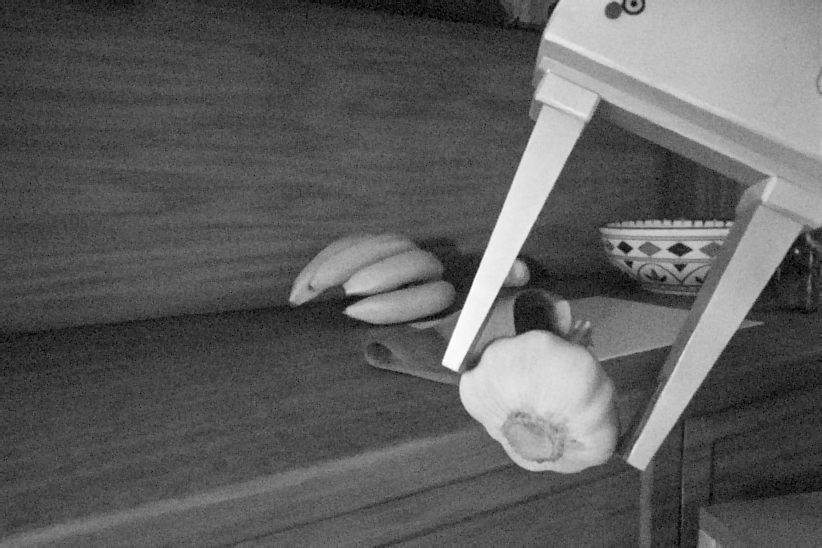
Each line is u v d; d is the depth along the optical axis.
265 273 0.720
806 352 0.461
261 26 0.687
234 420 0.344
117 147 0.633
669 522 0.437
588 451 0.209
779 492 0.508
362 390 0.392
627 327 0.559
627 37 0.205
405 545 0.339
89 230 0.630
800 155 0.200
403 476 0.302
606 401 0.211
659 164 1.006
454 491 0.345
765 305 0.651
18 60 0.587
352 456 0.292
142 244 0.655
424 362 0.437
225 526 0.263
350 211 0.761
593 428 0.208
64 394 0.402
